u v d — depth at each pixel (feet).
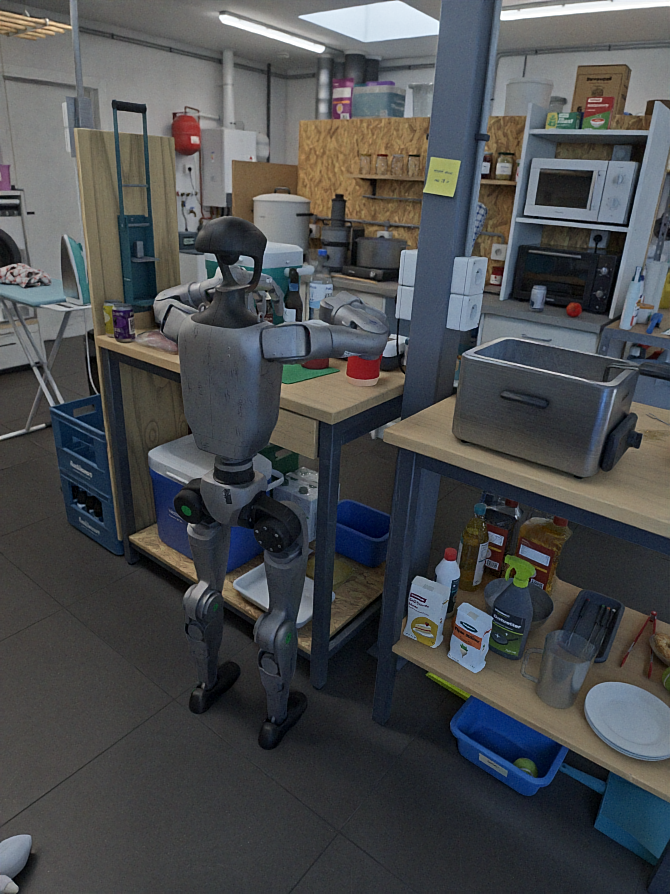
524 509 9.208
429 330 4.739
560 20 13.003
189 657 5.999
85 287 7.879
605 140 8.767
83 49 15.027
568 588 5.774
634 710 4.313
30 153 15.100
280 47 17.374
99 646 6.063
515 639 4.747
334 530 4.998
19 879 3.930
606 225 8.475
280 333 3.682
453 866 4.194
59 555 7.485
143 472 7.278
